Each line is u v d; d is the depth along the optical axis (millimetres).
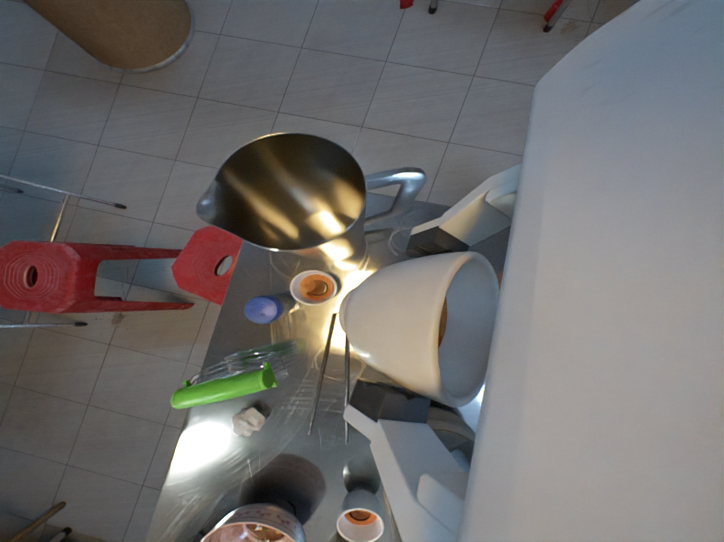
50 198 1202
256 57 1147
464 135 1095
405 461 52
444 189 1099
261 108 1145
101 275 1187
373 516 339
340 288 370
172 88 1169
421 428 66
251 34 1149
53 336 1200
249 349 377
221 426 379
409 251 97
